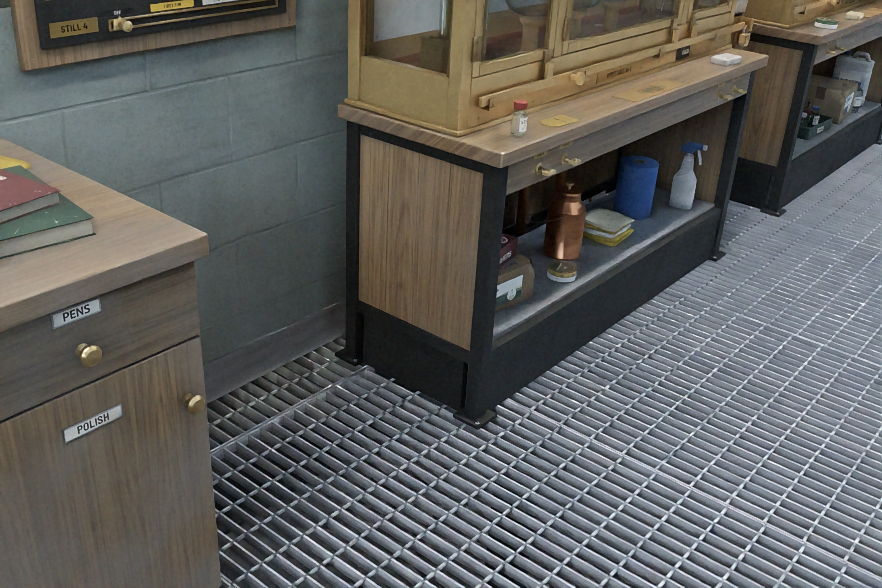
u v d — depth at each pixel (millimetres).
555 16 2401
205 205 2349
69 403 1401
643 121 2733
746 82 3276
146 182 2185
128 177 2141
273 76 2380
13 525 1394
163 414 1560
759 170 4070
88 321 1378
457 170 2305
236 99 2311
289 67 2412
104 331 1407
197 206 2329
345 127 2654
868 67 4866
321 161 2624
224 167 2355
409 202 2451
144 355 1485
